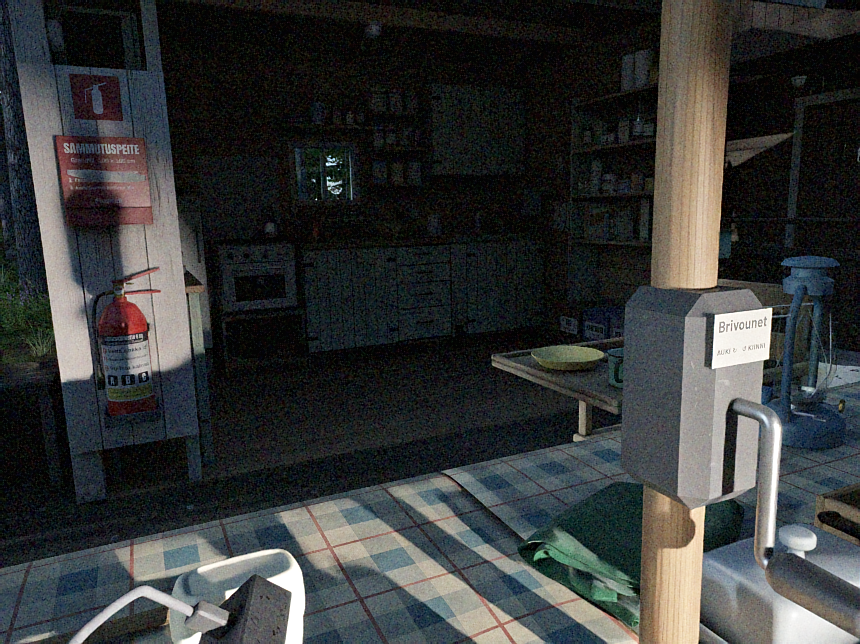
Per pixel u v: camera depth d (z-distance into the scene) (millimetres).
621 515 670
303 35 4560
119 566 628
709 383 353
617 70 4180
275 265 4287
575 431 3088
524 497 756
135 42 2400
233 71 4472
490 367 4367
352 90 4849
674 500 388
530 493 766
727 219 5336
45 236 2219
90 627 242
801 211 6260
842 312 4555
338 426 3243
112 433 2407
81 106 2207
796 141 6222
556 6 4764
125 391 2248
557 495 760
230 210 4597
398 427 3205
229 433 3183
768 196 6566
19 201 8551
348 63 4809
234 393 3894
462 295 4850
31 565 639
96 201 2199
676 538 401
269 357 4497
